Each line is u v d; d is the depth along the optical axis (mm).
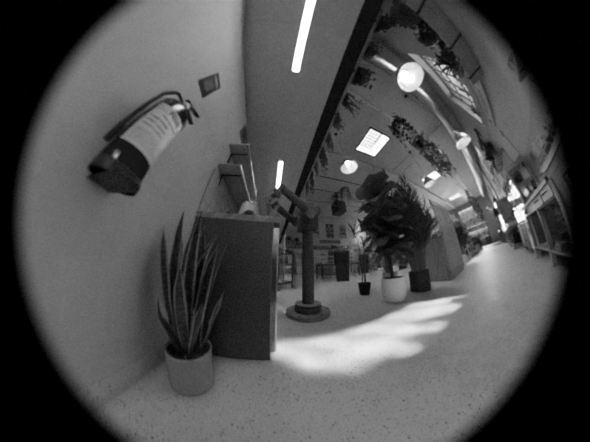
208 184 785
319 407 159
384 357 351
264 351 463
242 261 643
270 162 2142
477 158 2154
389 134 3455
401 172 5221
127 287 189
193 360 202
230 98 741
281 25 338
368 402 135
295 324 937
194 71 275
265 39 459
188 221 606
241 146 1044
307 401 191
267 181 2671
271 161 2119
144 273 279
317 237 10463
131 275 217
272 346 499
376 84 1976
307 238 1501
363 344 522
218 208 1013
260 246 696
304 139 1678
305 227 1503
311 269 1362
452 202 6909
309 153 1935
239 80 744
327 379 299
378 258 1716
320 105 1163
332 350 522
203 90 411
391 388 157
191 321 284
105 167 82
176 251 402
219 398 154
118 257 176
